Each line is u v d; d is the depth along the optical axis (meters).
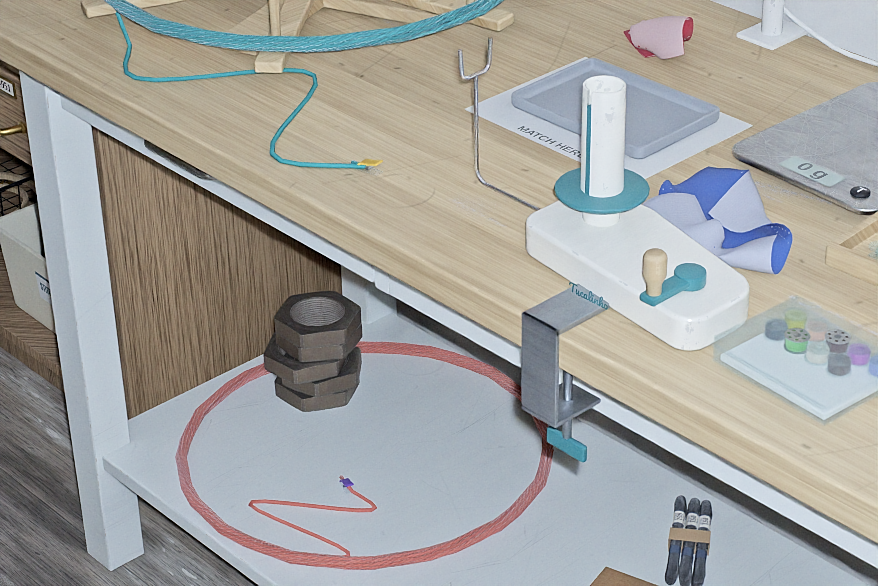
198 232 2.682
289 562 2.320
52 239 2.366
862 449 1.452
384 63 2.035
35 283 2.890
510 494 2.430
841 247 1.661
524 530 2.369
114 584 2.582
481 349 2.753
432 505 2.414
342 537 2.365
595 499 2.418
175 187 2.623
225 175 1.882
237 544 2.357
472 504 2.414
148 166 2.577
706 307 1.562
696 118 1.903
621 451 2.501
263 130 1.911
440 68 2.023
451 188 1.804
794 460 1.443
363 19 2.132
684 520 2.369
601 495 2.424
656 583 2.281
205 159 1.898
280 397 2.612
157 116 1.942
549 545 2.344
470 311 1.670
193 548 2.642
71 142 2.292
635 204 1.645
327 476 2.468
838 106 1.891
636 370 1.546
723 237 1.690
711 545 2.338
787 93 1.958
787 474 1.452
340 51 2.063
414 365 2.677
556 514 2.394
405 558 2.309
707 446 1.507
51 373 2.969
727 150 1.857
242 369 2.677
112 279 2.620
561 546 2.342
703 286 1.582
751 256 1.655
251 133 1.906
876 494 1.405
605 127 1.622
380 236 1.733
